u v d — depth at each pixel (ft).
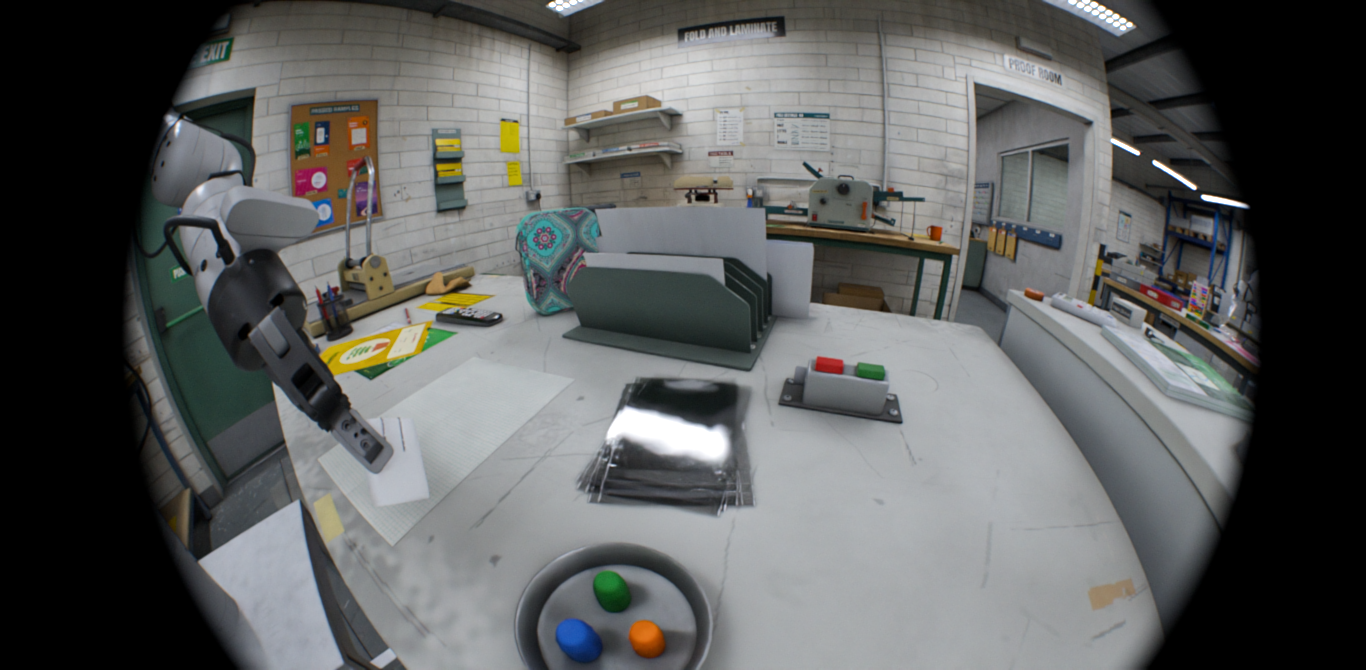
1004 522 0.599
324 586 0.681
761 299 1.708
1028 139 7.490
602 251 2.246
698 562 0.658
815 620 0.501
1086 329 1.008
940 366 1.442
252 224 0.283
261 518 1.895
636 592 0.576
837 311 2.203
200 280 0.201
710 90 7.685
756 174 8.162
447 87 5.449
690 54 7.428
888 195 5.699
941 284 5.393
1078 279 5.452
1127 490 0.454
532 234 1.953
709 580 0.614
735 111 7.695
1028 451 0.812
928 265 7.282
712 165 8.470
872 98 6.333
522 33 6.465
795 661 0.424
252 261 0.309
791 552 0.668
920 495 0.766
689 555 0.677
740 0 6.322
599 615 0.518
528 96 7.710
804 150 7.485
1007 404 1.085
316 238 3.748
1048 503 0.593
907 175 6.733
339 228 4.171
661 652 0.445
